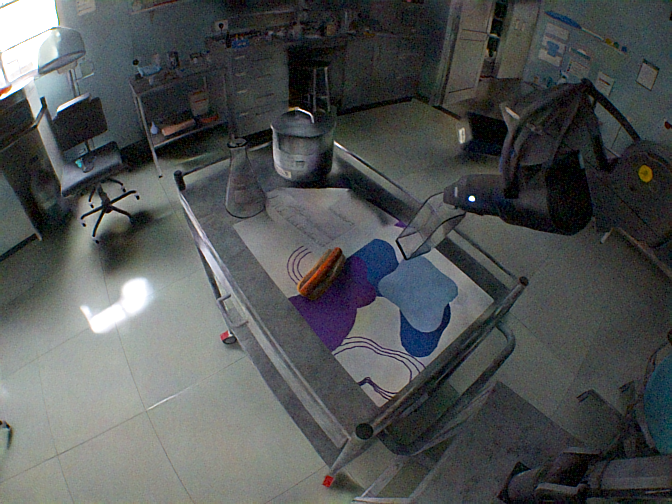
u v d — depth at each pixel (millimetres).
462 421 655
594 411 1193
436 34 2918
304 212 748
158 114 2398
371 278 631
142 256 1738
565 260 1929
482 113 3626
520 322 1580
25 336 1257
